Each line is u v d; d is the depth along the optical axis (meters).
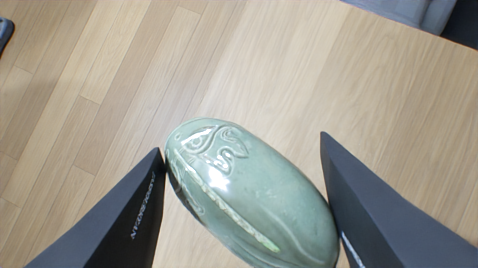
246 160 0.106
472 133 0.366
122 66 1.359
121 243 0.090
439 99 0.374
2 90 1.411
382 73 0.385
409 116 0.376
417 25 0.730
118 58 1.365
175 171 0.114
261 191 0.102
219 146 0.108
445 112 0.372
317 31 0.399
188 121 0.118
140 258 0.100
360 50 0.391
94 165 1.324
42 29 1.422
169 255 0.389
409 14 0.727
